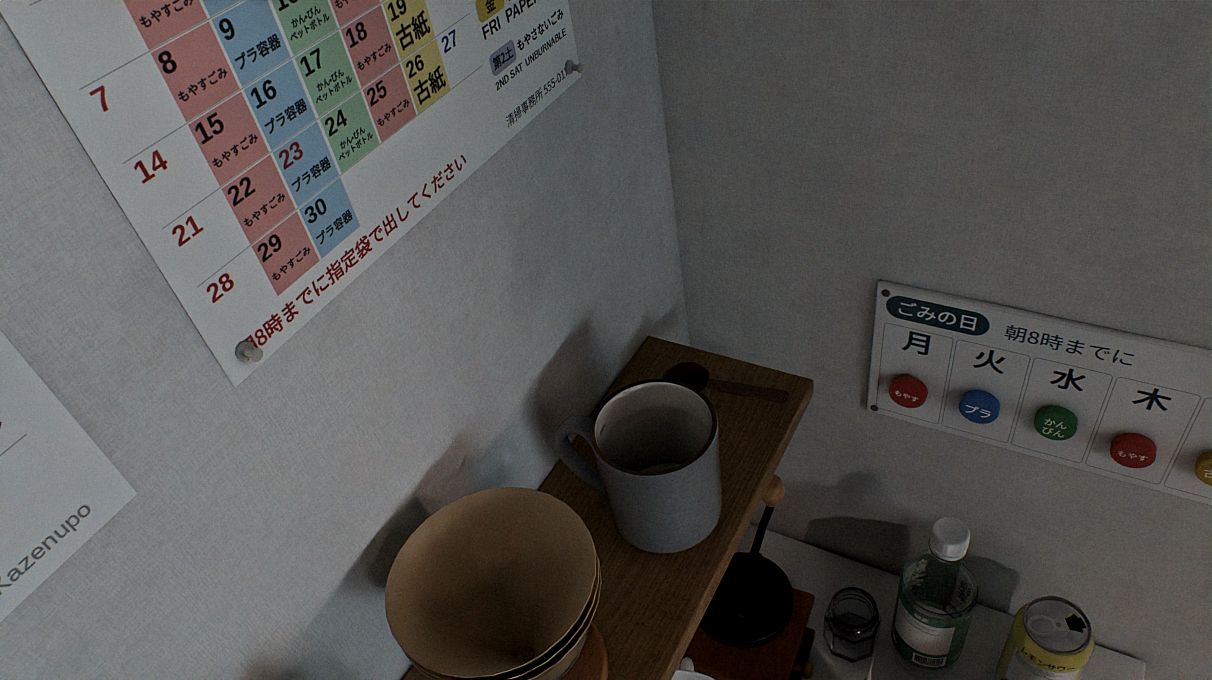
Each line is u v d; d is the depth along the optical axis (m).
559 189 0.552
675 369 0.669
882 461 0.800
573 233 0.582
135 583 0.341
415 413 0.476
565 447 0.577
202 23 0.308
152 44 0.293
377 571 0.480
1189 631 0.748
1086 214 0.545
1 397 0.275
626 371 0.700
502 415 0.557
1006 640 0.762
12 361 0.276
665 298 0.747
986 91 0.525
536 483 0.620
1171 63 0.463
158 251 0.315
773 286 0.721
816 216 0.652
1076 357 0.612
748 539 0.959
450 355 0.492
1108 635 0.805
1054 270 0.582
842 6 0.534
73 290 0.291
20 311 0.277
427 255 0.453
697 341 0.817
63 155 0.277
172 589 0.358
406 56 0.402
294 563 0.419
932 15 0.511
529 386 0.579
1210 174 0.491
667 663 0.510
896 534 0.863
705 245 0.729
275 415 0.386
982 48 0.509
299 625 0.433
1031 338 0.620
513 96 0.483
